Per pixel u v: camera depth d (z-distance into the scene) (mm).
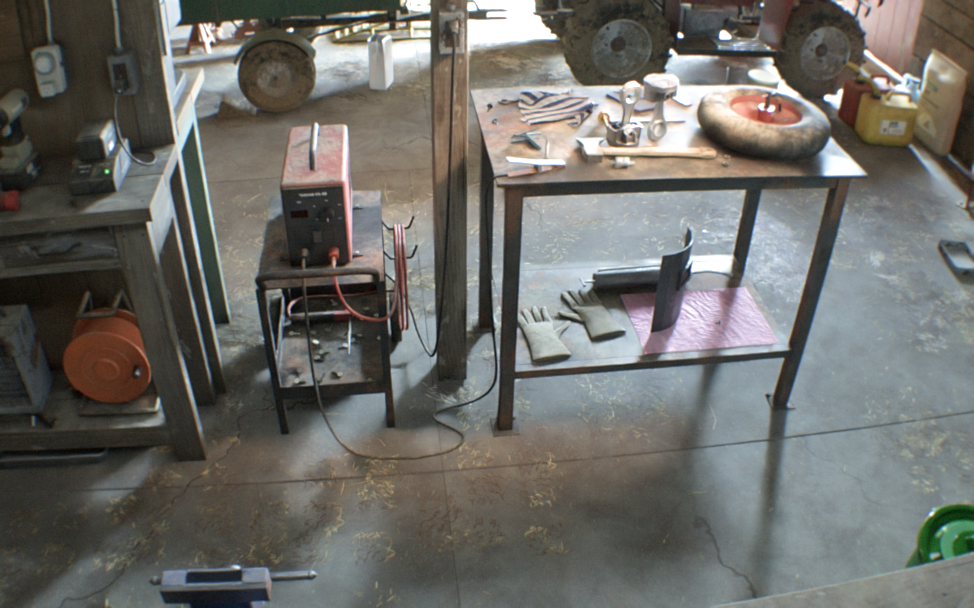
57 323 2434
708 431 2566
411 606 2063
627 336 2567
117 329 2298
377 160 3977
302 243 2248
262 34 4189
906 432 2548
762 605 1039
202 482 2373
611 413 2630
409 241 3408
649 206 3662
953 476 2385
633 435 2551
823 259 2319
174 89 2216
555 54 5178
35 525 2205
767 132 2118
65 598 2018
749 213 2802
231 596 913
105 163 1929
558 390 2714
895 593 1040
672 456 2483
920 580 1053
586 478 2414
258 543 2206
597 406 2655
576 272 2837
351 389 2461
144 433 2350
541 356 2473
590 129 2286
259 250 3350
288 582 2109
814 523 2265
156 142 2140
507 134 2250
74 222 1871
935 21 4248
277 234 2435
